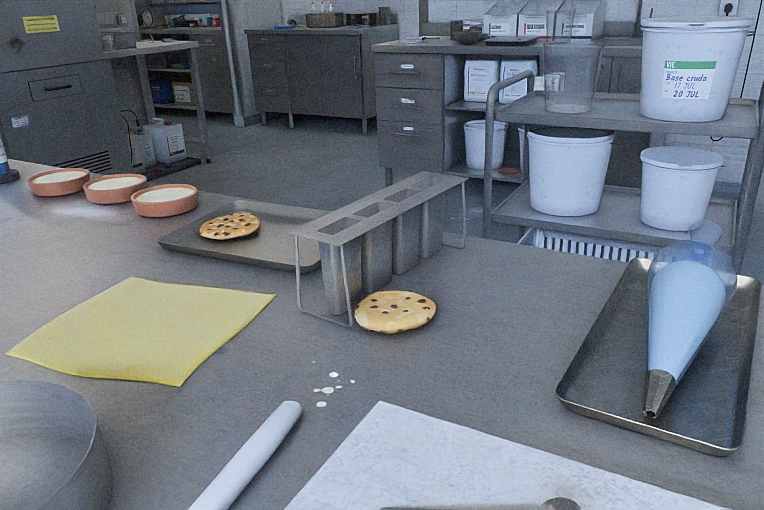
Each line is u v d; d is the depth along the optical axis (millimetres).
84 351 580
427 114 3623
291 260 758
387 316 592
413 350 563
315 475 395
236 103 5941
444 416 475
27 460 446
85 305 666
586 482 381
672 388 472
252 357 562
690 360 492
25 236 873
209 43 5971
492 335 582
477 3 3908
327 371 537
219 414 487
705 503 363
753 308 598
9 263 784
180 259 777
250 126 6027
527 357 546
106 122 3853
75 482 363
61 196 1044
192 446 454
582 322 599
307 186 4111
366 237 637
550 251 759
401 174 4295
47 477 430
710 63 1596
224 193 4033
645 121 1625
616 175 3211
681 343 494
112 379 537
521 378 517
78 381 537
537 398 492
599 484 379
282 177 4332
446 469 396
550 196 1934
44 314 653
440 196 739
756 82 3322
